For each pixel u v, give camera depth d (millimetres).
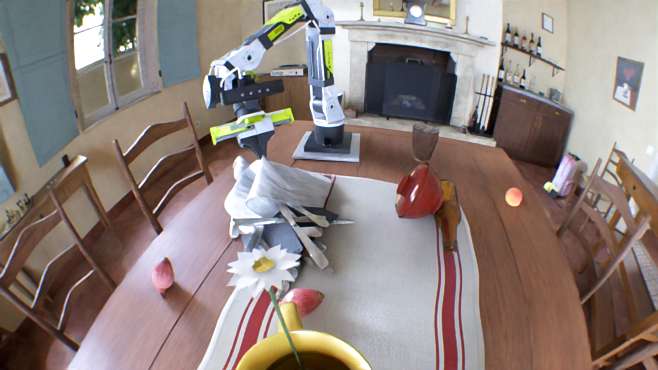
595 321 458
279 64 2969
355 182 591
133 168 1642
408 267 375
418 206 409
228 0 2244
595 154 1353
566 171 1582
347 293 336
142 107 1613
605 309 470
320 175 615
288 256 118
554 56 1746
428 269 368
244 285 96
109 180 1359
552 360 158
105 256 1079
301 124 950
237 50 408
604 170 1121
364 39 2016
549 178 2048
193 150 874
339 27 2064
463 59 1855
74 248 344
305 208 483
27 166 402
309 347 163
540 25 1602
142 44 1463
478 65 1886
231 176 616
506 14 1757
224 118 2948
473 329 261
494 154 758
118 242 1226
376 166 661
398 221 472
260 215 439
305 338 155
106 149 1283
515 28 1814
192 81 2199
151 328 236
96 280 877
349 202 525
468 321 275
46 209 512
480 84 1988
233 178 608
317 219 405
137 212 1544
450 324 276
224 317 286
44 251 538
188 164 2242
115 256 1110
